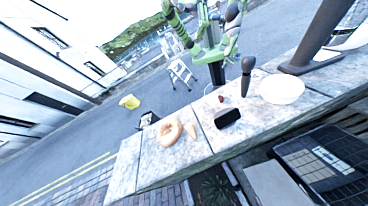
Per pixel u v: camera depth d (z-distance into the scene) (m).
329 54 0.495
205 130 0.550
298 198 0.553
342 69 0.451
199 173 1.073
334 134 0.740
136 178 0.550
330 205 0.577
